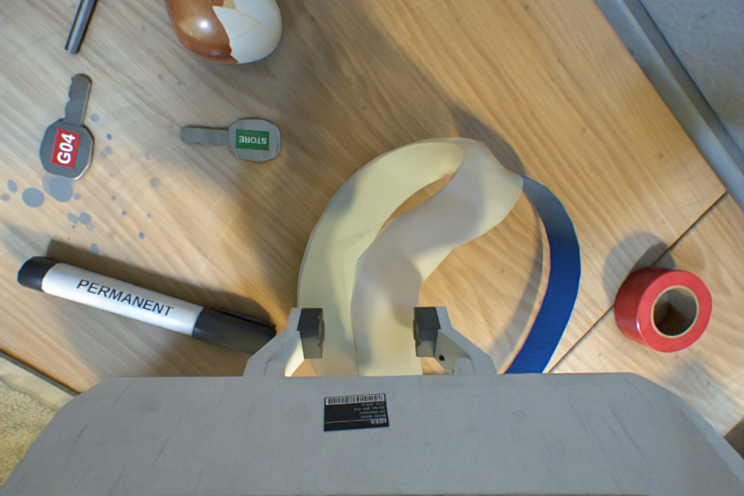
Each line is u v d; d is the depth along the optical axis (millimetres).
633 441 100
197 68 200
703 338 271
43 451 100
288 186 214
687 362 271
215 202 209
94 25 191
